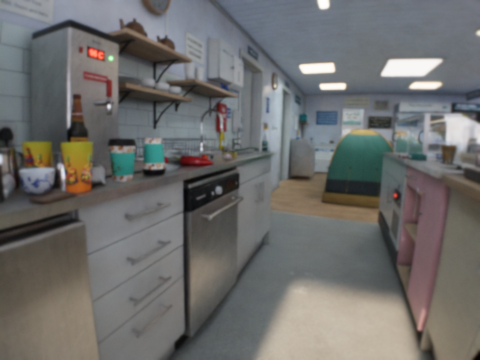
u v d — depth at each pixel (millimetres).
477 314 707
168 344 1076
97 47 1010
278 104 5124
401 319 1447
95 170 750
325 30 3107
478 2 1938
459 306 862
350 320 1474
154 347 986
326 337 1344
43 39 954
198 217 1212
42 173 614
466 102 6464
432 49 3414
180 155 1440
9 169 655
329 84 6296
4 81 938
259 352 1250
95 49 1000
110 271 777
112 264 784
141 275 909
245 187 1862
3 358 435
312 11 2622
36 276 527
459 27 2576
